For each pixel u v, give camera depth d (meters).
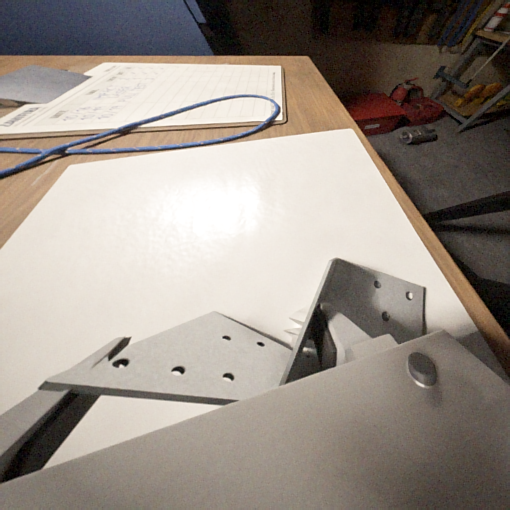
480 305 0.111
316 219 0.138
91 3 0.295
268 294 0.104
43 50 0.329
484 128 1.761
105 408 0.073
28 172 0.143
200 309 0.096
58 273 0.101
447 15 1.068
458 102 1.623
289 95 0.274
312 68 0.361
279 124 0.219
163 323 0.091
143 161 0.160
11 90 0.191
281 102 0.248
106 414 0.072
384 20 0.989
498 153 1.496
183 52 0.394
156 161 0.162
